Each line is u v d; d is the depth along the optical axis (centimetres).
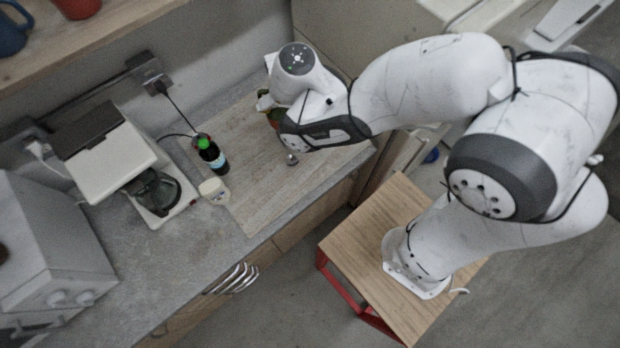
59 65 54.8
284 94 64.3
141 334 85.6
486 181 27.7
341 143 50.1
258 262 137.9
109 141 74.4
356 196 170.3
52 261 69.9
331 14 85.8
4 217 71.5
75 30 56.7
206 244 95.2
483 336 164.1
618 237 183.9
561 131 26.8
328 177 103.6
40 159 76.9
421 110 35.5
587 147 27.7
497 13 59.2
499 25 61.8
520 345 162.3
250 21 103.7
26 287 65.6
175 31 88.3
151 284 90.7
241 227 96.8
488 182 27.6
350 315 168.7
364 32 79.2
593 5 130.8
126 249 94.8
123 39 80.3
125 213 99.3
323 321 167.7
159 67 88.0
